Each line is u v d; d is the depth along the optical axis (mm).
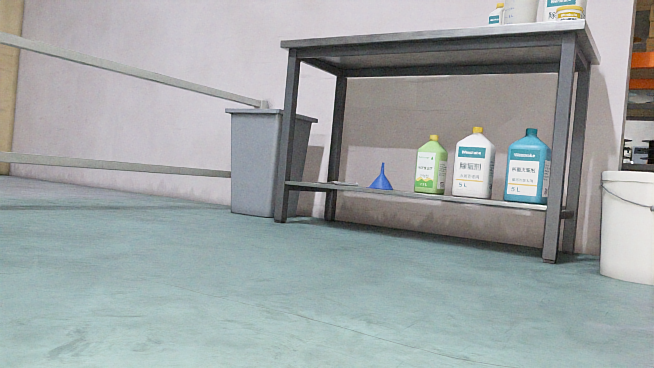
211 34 3595
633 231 1637
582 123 2284
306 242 1892
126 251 1373
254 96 3381
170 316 823
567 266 1874
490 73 2500
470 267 1638
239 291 1035
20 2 4772
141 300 902
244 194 2837
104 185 4109
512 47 2025
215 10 3585
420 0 2826
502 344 833
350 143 3008
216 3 3583
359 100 2990
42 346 647
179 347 687
